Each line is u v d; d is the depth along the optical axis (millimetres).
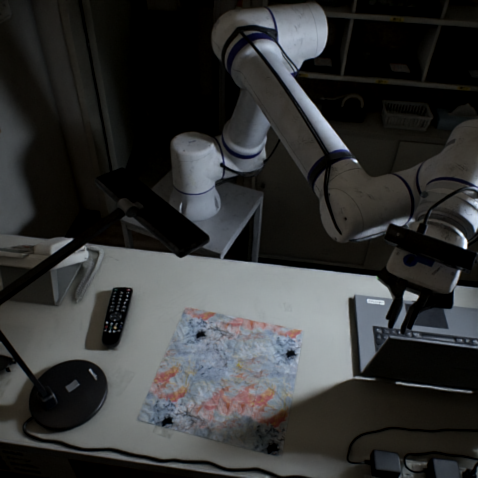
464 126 770
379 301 1254
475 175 713
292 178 2256
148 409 1020
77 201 2817
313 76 1901
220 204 1822
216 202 1774
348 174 822
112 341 1124
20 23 2040
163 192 1870
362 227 792
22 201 2209
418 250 654
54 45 2218
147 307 1236
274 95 959
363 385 1081
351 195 788
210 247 1636
